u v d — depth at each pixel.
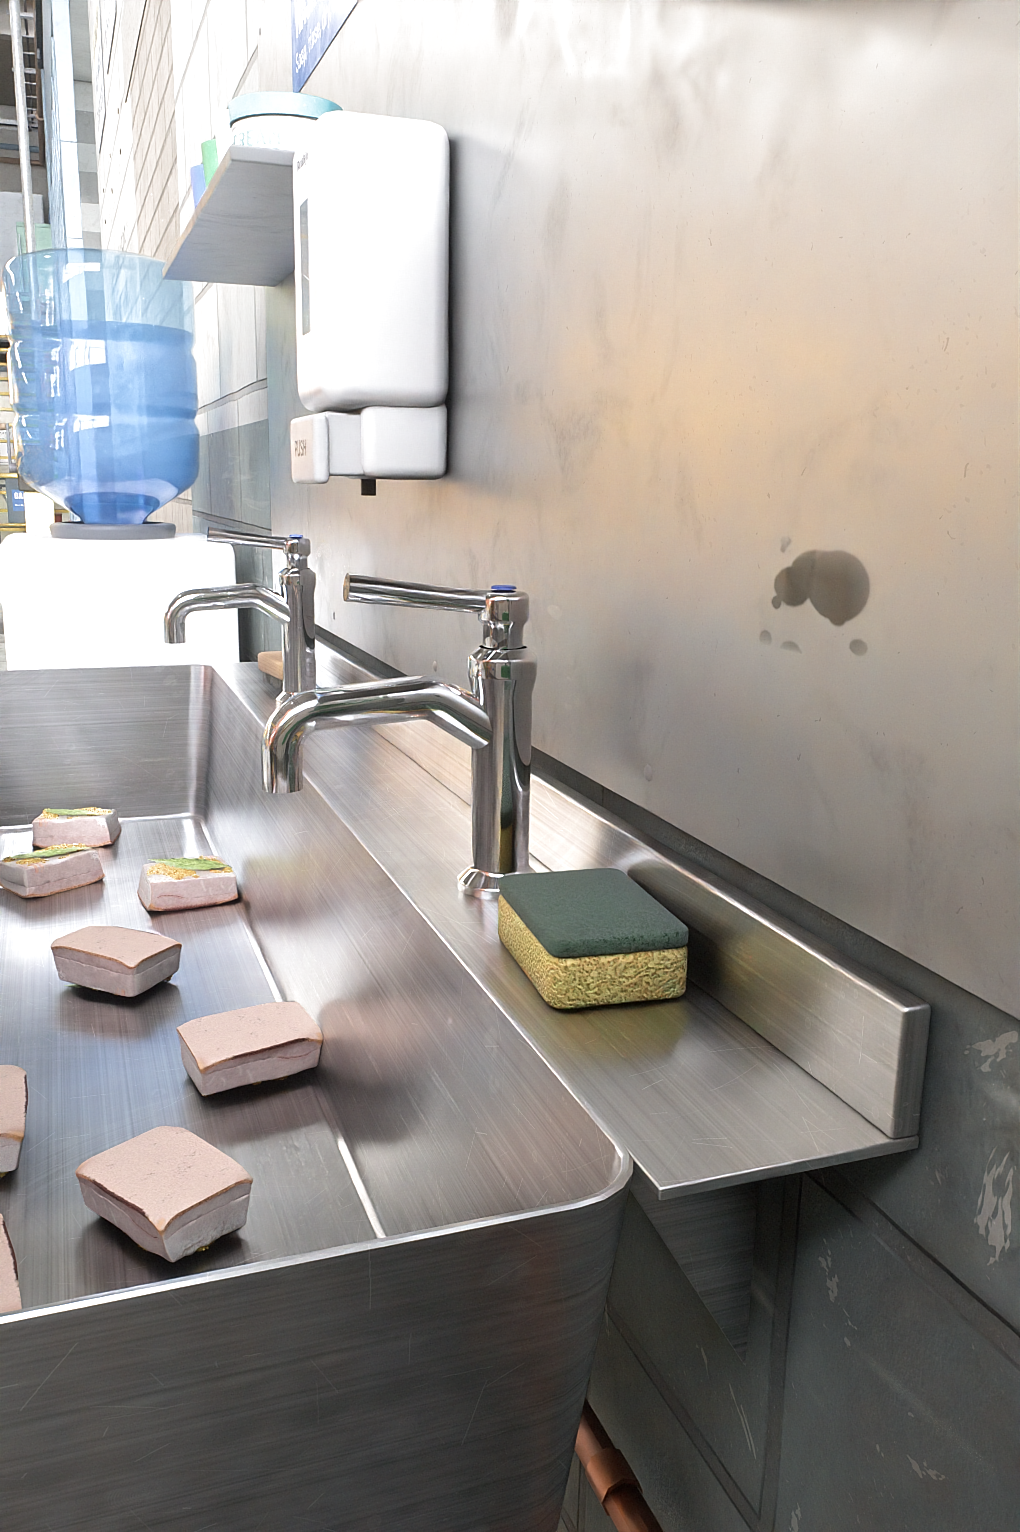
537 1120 0.484
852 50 0.426
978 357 0.378
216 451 2.170
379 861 0.726
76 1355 0.339
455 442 0.870
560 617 0.708
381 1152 0.694
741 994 0.514
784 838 0.499
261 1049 0.819
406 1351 0.379
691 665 0.564
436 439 0.872
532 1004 0.530
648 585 0.599
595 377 0.642
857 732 0.448
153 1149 0.693
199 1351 0.353
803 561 0.474
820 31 0.442
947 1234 0.428
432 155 0.820
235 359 1.884
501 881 0.595
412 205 0.823
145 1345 0.346
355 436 0.860
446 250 0.841
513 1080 0.510
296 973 0.935
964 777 0.396
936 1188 0.432
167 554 1.755
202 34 1.997
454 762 0.878
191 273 1.403
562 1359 0.404
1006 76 0.360
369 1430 0.385
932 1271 0.437
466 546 0.862
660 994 0.534
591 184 0.631
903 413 0.413
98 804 1.461
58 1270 0.640
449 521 0.895
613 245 0.612
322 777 0.928
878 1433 0.474
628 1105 0.445
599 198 0.623
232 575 1.797
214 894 1.189
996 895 0.386
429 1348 0.382
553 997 0.524
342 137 0.798
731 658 0.529
